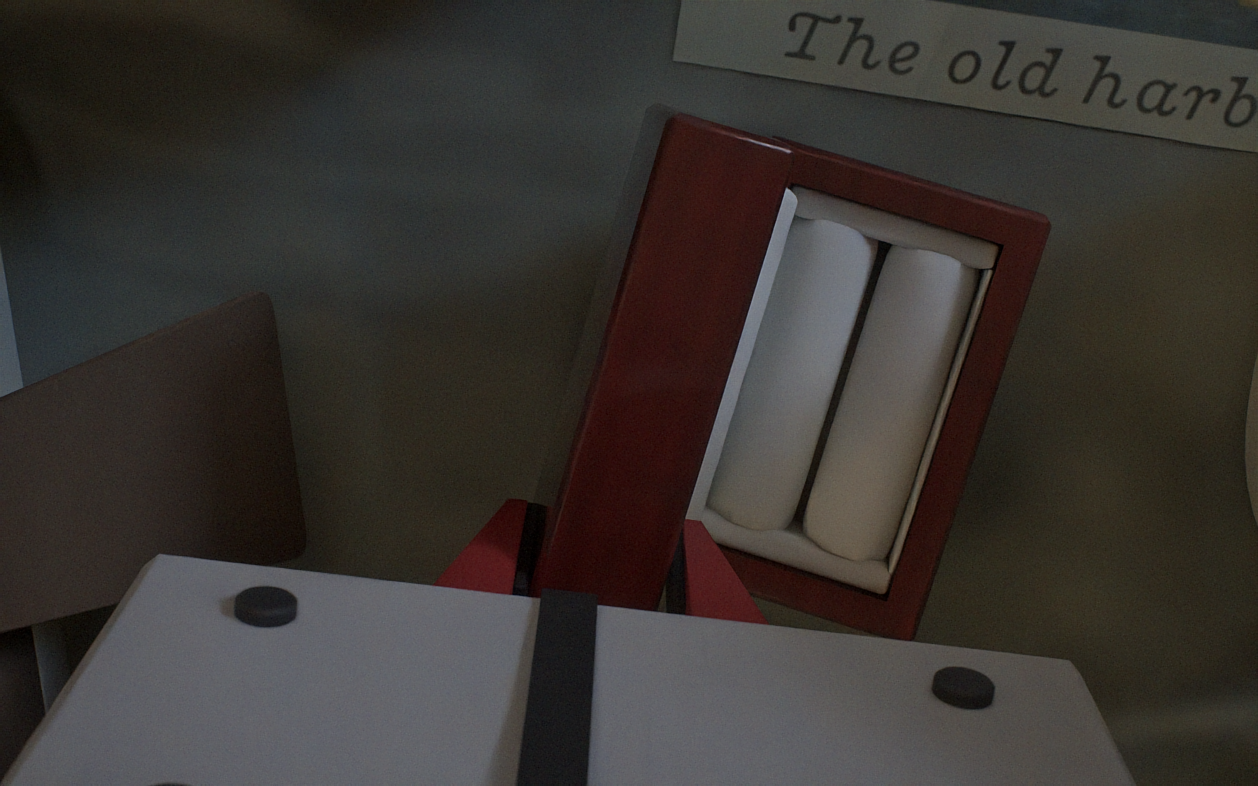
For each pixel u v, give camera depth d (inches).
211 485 12.20
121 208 13.46
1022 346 12.74
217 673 6.36
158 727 5.96
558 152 12.98
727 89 12.76
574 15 12.83
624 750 6.18
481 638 6.86
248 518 12.58
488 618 7.04
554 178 13.01
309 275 13.35
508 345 13.22
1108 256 12.58
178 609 6.79
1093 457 12.78
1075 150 12.50
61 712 5.98
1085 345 12.68
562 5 12.83
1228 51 12.25
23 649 12.43
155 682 6.24
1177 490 12.74
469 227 13.14
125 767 5.70
